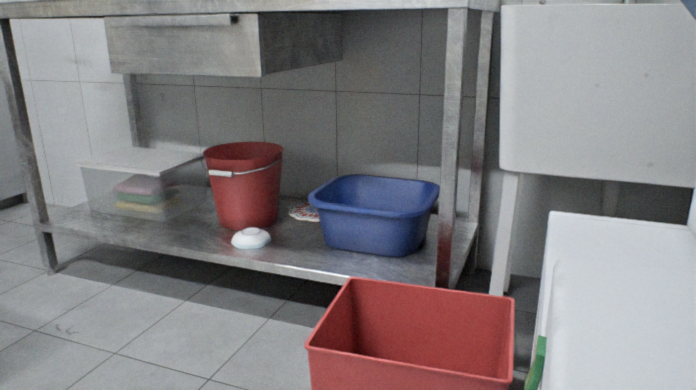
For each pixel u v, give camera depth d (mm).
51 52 2254
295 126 1934
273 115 1953
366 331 1305
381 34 1717
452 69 1116
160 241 1597
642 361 241
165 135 2164
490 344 1216
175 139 2152
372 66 1761
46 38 2240
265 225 1697
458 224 1712
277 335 1466
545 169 1097
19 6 1456
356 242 1495
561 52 1006
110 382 1274
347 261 1454
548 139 1073
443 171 1191
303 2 1156
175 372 1311
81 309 1603
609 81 994
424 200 1651
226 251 1524
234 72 1279
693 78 942
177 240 1603
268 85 1923
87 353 1387
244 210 1644
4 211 2456
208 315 1568
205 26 1269
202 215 1810
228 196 1629
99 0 1351
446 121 1154
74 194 2468
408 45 1696
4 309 1603
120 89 2177
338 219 1482
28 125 1672
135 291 1711
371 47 1742
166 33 1315
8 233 2194
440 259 1260
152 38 1335
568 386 225
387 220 1425
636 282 314
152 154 1895
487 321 1202
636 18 941
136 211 1854
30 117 2420
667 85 961
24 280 1787
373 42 1735
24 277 1808
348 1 1119
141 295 1685
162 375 1299
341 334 1222
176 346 1417
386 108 1788
